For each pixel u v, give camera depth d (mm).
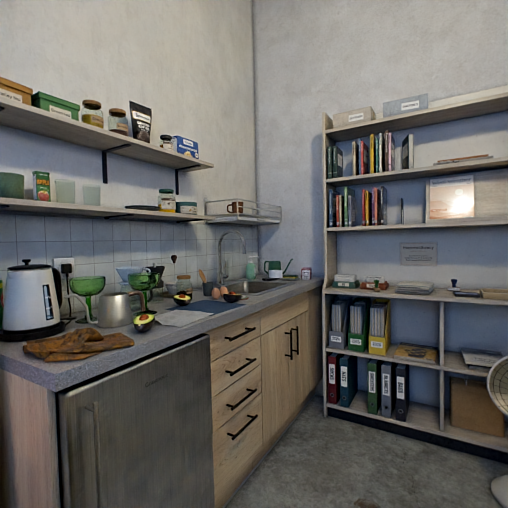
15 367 802
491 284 1867
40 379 737
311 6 2367
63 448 741
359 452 1769
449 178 1848
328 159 2108
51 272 1041
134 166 1617
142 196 1660
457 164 1729
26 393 777
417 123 1960
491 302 1589
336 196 2099
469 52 1883
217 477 1274
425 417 1919
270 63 2562
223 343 1310
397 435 1913
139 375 897
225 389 1322
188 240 1945
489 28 1830
